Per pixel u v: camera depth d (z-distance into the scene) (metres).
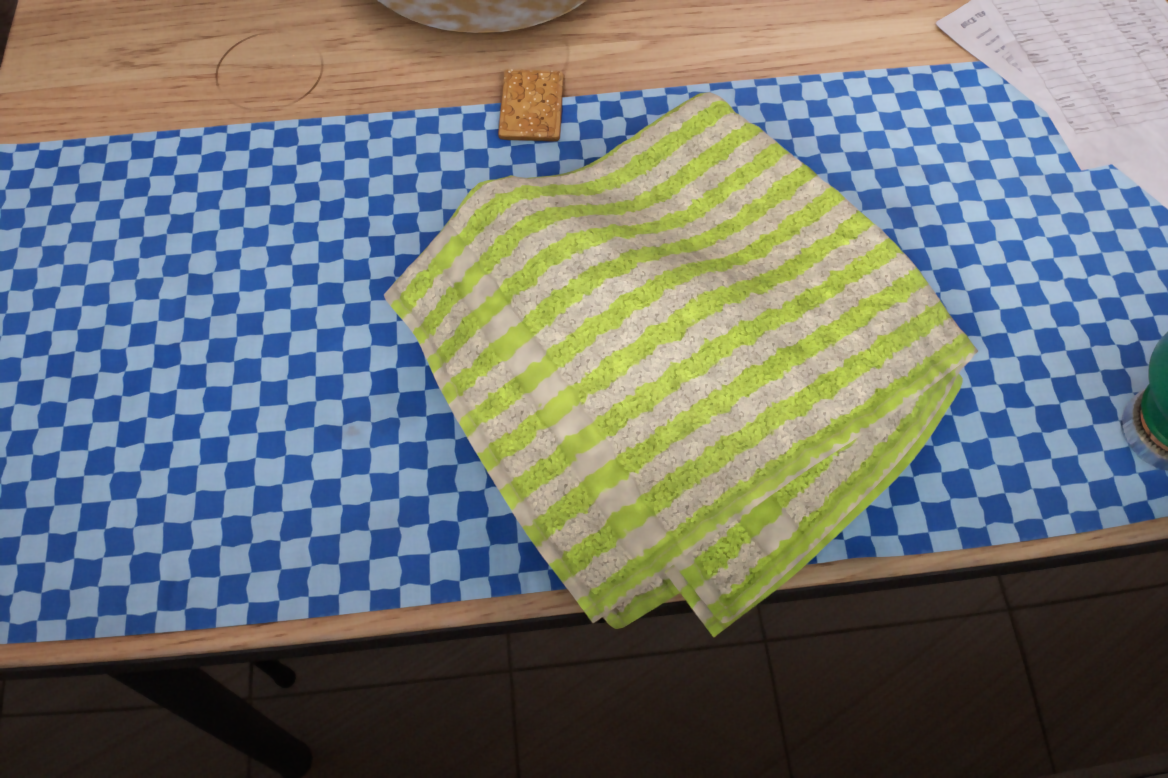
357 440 0.599
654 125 0.638
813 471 0.528
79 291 0.652
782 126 0.724
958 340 0.588
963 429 0.604
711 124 0.639
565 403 0.539
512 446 0.538
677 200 0.618
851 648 1.253
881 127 0.723
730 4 0.788
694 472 0.519
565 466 0.528
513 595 0.554
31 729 1.194
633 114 0.729
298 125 0.723
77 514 0.575
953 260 0.665
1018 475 0.589
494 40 0.767
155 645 0.539
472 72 0.751
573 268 0.550
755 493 0.516
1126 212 0.686
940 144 0.715
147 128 0.722
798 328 0.558
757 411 0.532
